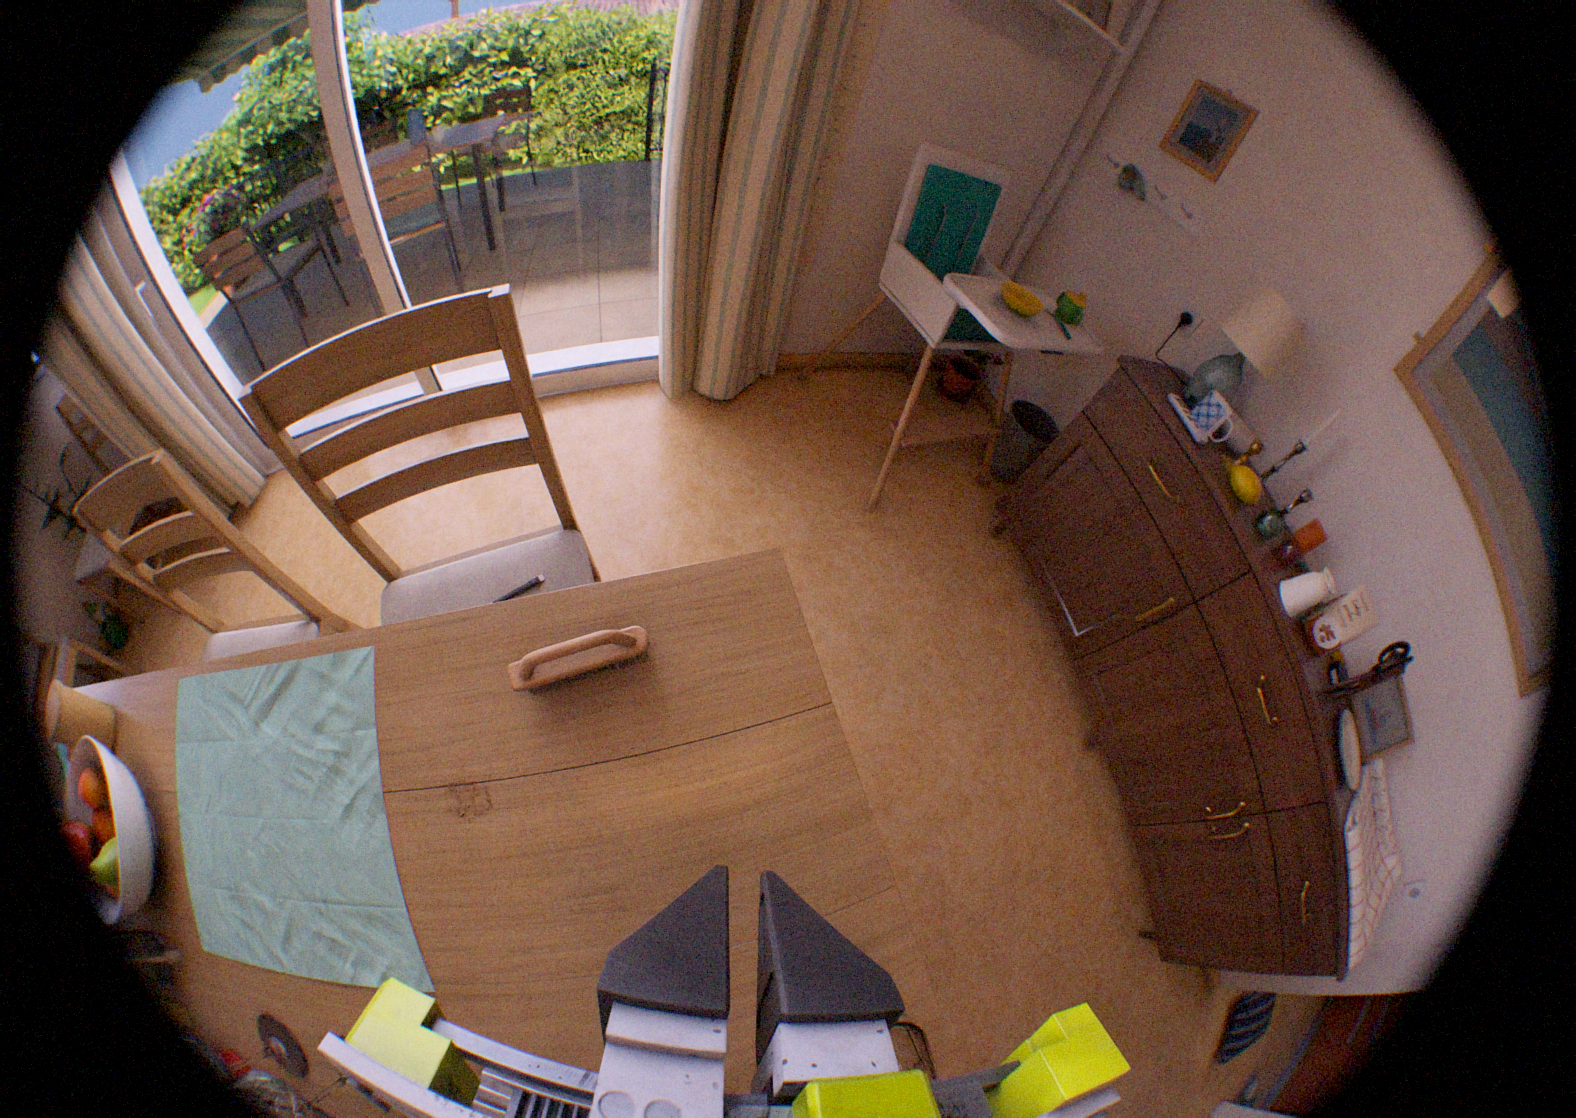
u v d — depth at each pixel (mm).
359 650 330
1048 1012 758
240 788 206
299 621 546
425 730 319
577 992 240
